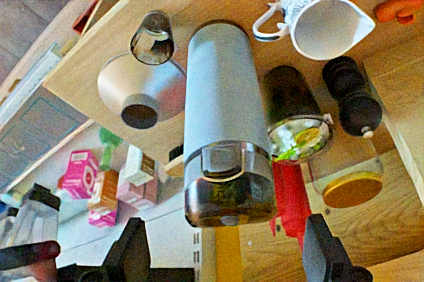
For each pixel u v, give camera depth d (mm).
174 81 431
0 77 1493
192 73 326
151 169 807
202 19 373
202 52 331
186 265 753
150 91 420
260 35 303
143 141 563
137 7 356
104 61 418
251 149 248
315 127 344
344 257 127
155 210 931
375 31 384
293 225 477
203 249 751
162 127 534
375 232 549
